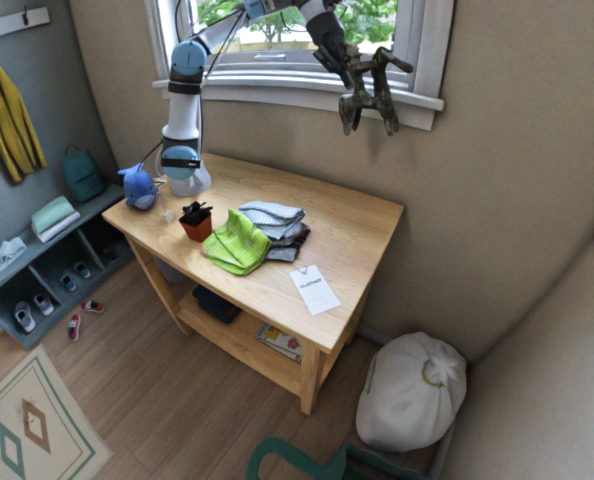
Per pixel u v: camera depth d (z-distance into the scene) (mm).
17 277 1175
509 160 486
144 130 1182
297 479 765
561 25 265
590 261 423
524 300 649
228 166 904
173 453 817
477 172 549
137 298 1390
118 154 1505
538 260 563
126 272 1541
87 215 1239
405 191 693
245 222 572
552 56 311
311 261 557
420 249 776
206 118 917
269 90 704
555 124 380
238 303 493
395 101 550
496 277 671
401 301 953
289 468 797
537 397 439
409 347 776
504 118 443
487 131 481
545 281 577
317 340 423
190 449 836
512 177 502
